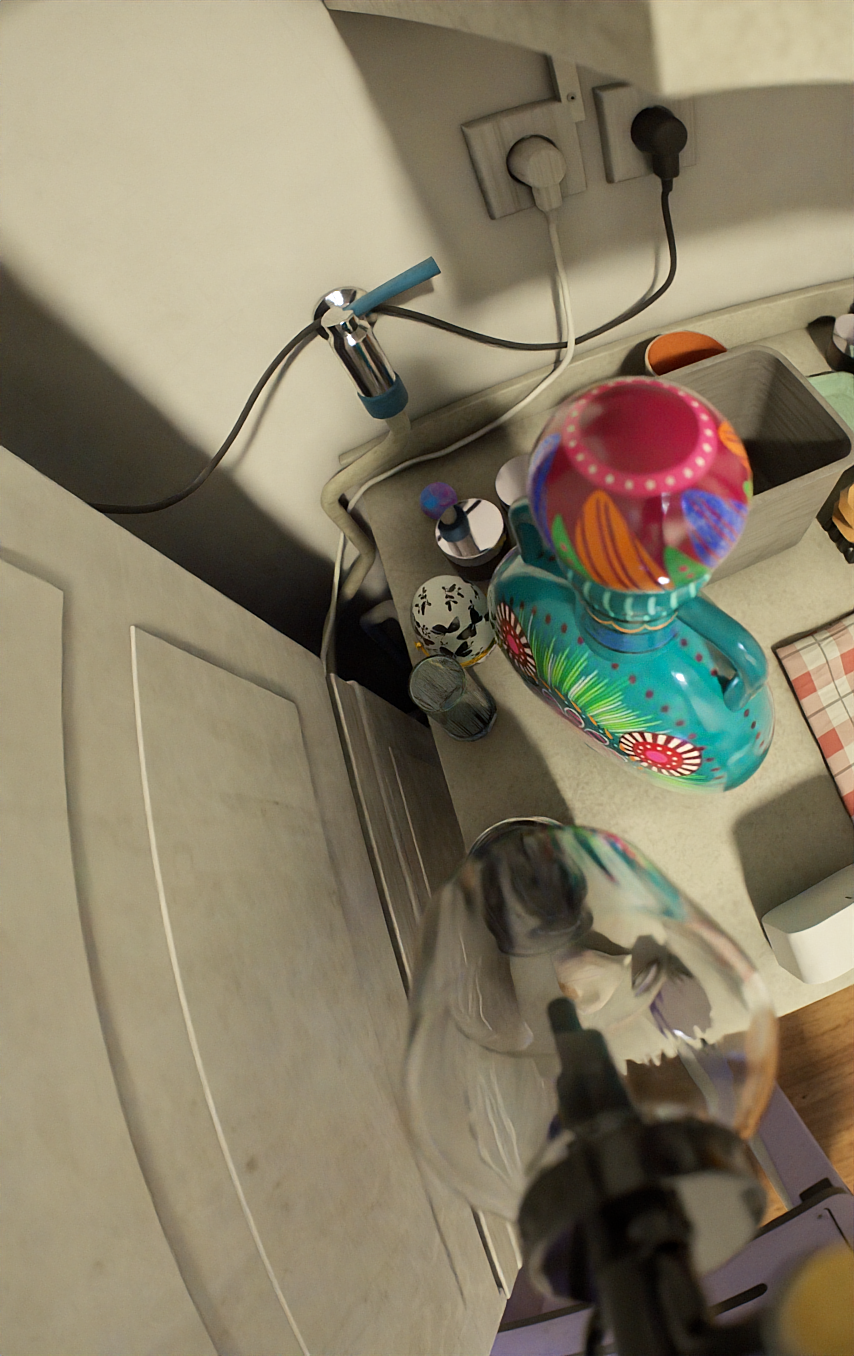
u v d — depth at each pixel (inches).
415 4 3.48
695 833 14.95
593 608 8.01
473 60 8.13
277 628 31.82
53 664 7.09
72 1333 2.67
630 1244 2.02
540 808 16.72
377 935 13.92
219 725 10.80
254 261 12.46
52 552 7.74
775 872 13.80
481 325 16.52
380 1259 7.47
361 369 14.02
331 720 16.59
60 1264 3.17
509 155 10.65
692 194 12.22
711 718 9.16
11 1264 2.75
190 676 10.41
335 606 25.16
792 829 13.93
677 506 4.98
